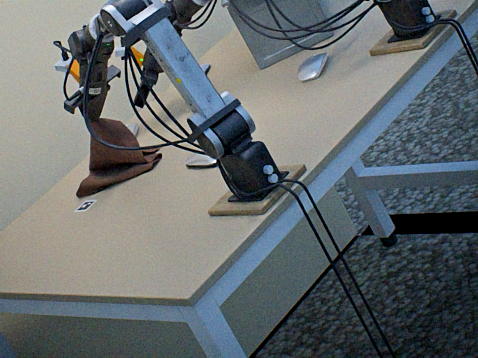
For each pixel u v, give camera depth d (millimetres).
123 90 3435
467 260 3553
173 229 2604
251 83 3126
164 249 2542
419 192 4015
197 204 2656
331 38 3141
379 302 3574
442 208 3863
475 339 3222
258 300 3660
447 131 4289
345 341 3484
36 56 3270
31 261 2798
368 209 3777
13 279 2758
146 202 2788
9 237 2980
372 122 2688
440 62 2845
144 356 3385
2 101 3192
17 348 3144
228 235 2466
